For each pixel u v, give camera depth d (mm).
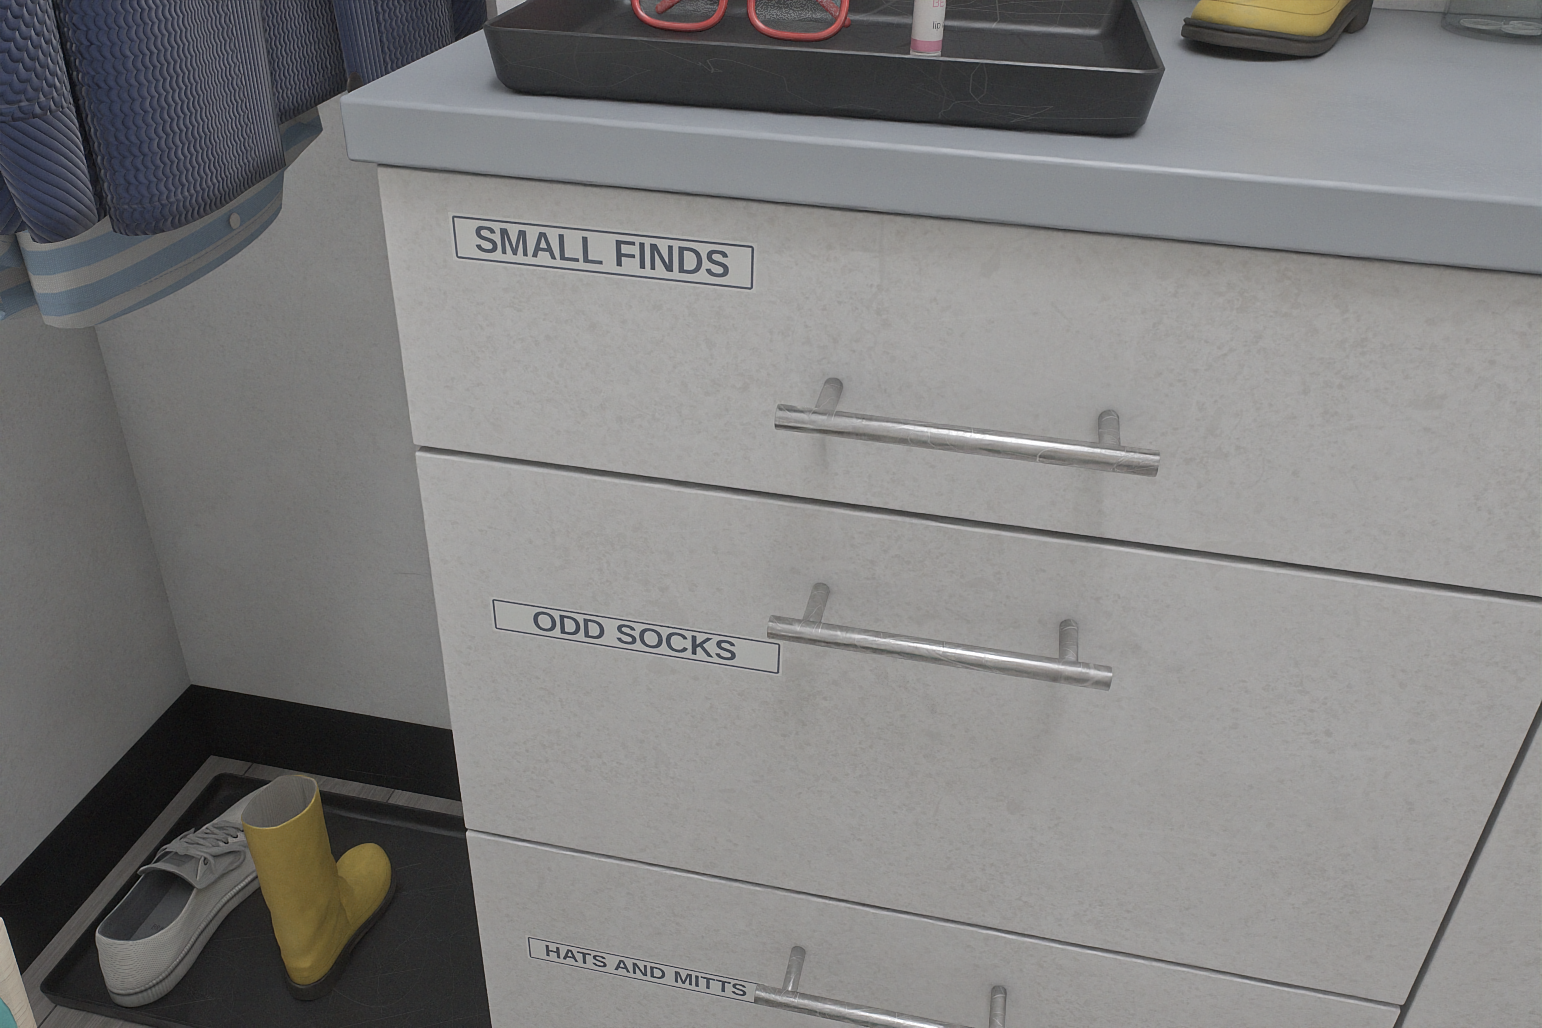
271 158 681
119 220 575
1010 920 754
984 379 580
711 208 566
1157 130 553
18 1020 612
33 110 497
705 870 789
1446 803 644
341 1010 1186
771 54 541
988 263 552
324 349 1161
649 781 759
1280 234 508
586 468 662
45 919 1243
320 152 1060
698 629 691
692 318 596
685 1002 860
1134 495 594
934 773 708
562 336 616
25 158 500
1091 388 571
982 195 525
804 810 744
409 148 570
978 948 772
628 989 866
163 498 1298
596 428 639
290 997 1196
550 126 551
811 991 826
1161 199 511
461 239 601
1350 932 702
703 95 559
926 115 547
